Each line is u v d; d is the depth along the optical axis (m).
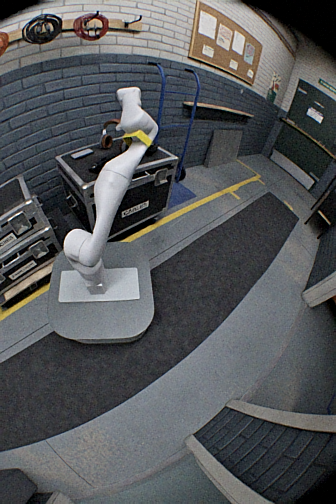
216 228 1.374
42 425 0.609
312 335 0.940
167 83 0.817
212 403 0.755
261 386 0.786
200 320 1.001
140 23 0.264
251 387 0.787
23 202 0.624
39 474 0.376
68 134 0.836
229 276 1.160
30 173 0.878
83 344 0.875
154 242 1.263
